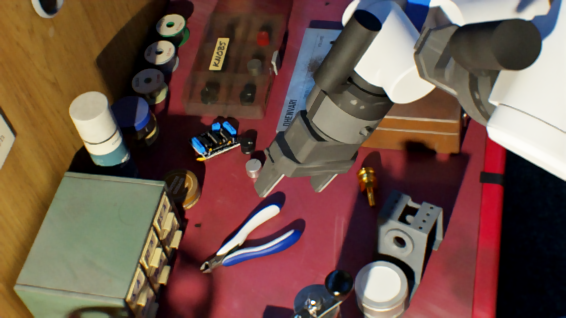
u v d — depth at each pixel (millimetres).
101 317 1101
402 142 1254
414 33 937
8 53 1074
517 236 2104
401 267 1125
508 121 575
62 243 1129
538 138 563
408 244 1095
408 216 1159
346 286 928
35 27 1132
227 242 1194
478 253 1140
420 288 1121
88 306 1083
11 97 1088
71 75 1235
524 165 2233
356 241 1182
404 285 1084
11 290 1119
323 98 990
